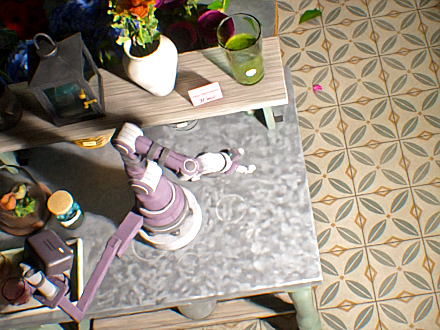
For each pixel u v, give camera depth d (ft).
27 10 8.042
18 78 7.341
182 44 7.611
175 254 6.431
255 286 6.159
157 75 6.234
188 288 6.250
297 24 10.604
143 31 6.126
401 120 9.514
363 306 8.366
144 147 5.306
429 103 9.572
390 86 9.805
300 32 10.520
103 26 7.825
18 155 7.194
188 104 6.578
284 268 6.197
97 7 7.771
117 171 6.967
